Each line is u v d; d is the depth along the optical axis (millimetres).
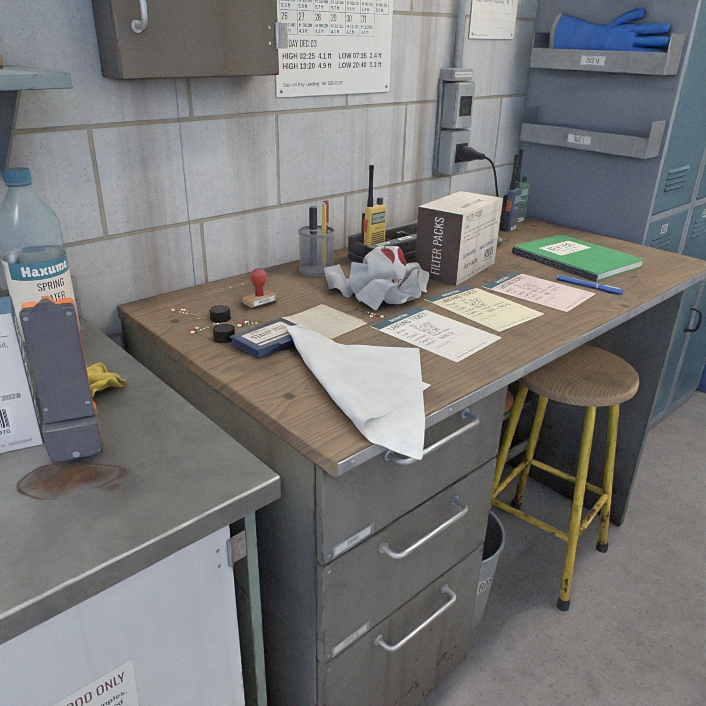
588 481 2023
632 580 1790
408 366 1050
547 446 2106
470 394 986
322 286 1376
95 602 722
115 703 799
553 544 1911
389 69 1526
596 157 1813
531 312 1267
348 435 868
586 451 1538
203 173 1295
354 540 968
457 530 1193
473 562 1292
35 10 1002
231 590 874
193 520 714
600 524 1852
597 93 1759
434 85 1652
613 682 1505
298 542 970
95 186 1159
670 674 1527
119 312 1258
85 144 1122
